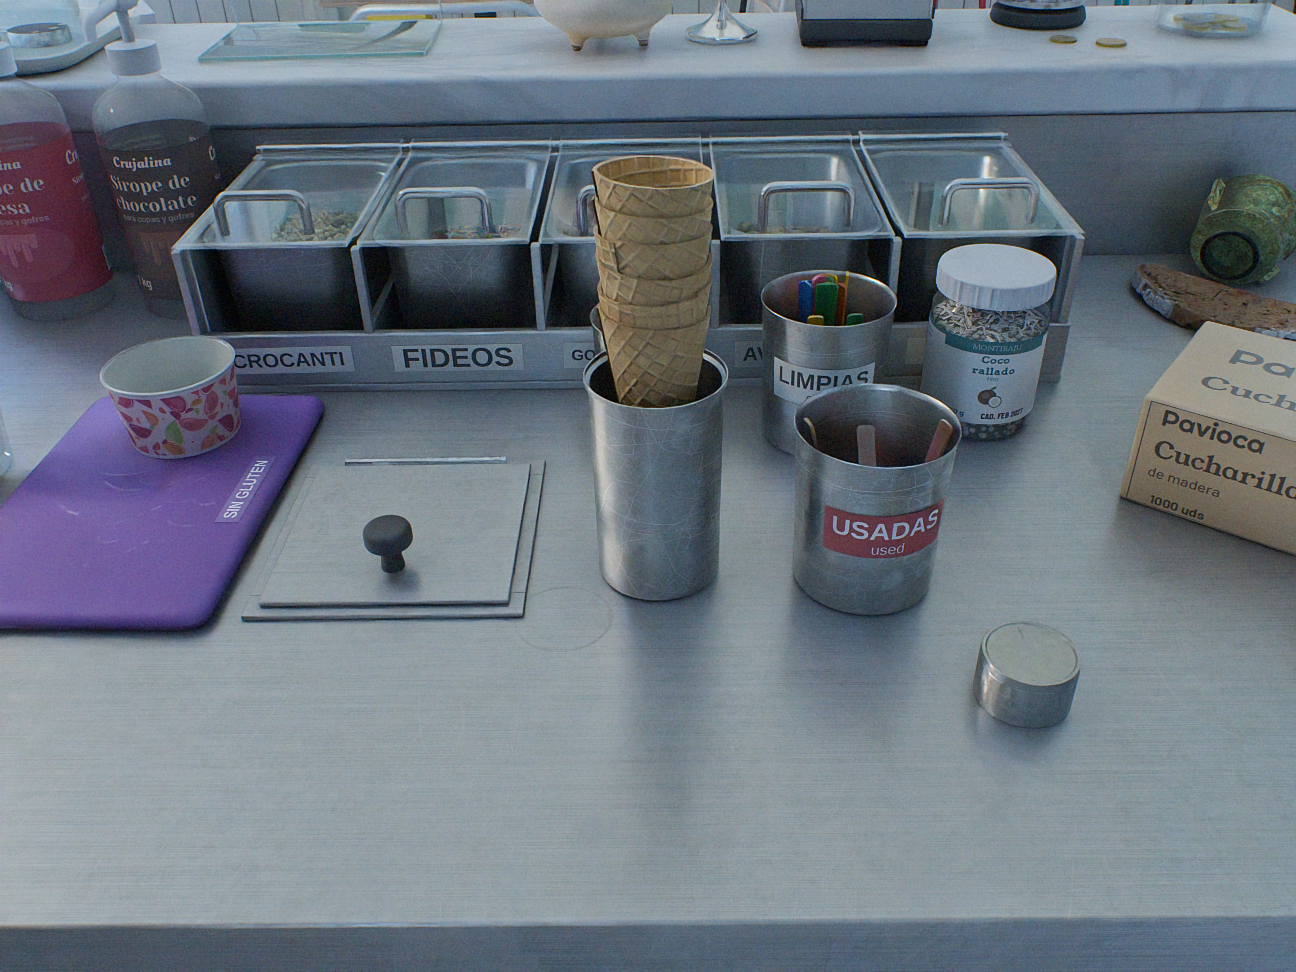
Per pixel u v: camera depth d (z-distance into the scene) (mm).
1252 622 575
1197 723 518
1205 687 537
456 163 885
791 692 539
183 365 742
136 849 470
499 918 439
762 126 915
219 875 458
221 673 557
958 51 927
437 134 920
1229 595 593
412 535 605
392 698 541
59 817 485
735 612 589
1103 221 958
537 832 473
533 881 453
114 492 672
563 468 707
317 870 459
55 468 696
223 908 445
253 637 579
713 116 907
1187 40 944
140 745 519
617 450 550
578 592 605
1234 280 913
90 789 497
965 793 486
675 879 453
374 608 591
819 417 595
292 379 789
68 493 672
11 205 843
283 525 655
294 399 762
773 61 911
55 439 748
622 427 540
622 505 567
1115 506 662
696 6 4174
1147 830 468
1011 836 467
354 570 612
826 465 542
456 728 524
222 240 734
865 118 912
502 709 533
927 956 448
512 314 786
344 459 720
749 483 689
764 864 458
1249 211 876
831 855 461
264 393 795
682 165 523
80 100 902
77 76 912
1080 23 994
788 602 595
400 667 559
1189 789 486
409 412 769
